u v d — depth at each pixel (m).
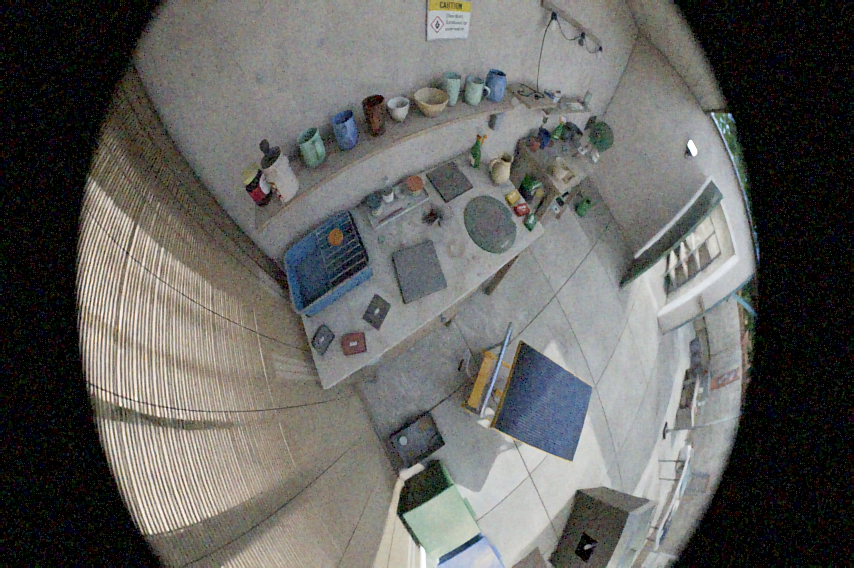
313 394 0.804
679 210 0.923
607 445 1.264
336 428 0.852
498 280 1.577
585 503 0.945
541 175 1.326
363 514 0.610
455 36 0.554
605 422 1.361
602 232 2.129
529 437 0.906
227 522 0.126
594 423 1.382
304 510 0.361
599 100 1.340
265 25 0.232
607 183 2.132
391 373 1.634
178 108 0.171
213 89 0.245
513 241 0.976
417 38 0.522
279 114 0.480
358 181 0.933
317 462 0.563
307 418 0.660
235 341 0.431
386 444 1.447
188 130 0.248
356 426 1.108
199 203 0.379
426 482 1.119
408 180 1.025
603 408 1.418
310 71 0.440
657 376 1.392
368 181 0.970
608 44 0.626
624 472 1.067
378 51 0.508
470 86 0.661
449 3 0.425
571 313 1.774
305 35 0.337
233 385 0.355
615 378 1.505
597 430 1.350
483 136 0.943
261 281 0.717
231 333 0.425
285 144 0.575
